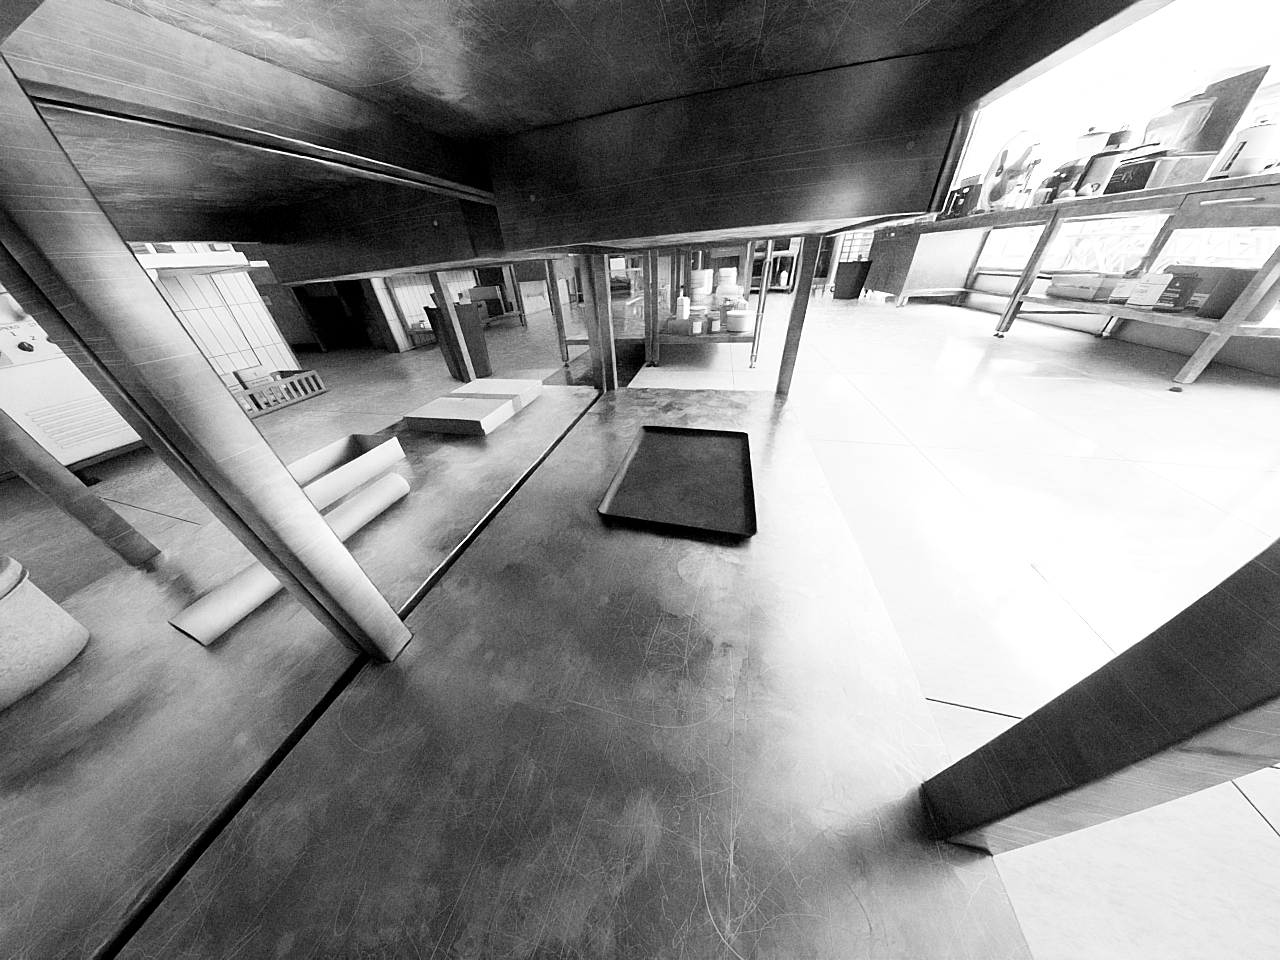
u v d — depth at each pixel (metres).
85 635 0.462
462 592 0.502
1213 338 1.248
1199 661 0.129
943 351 2.111
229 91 0.238
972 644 0.558
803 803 0.279
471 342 2.160
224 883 0.256
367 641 0.389
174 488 1.256
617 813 0.283
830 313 3.691
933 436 1.180
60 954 0.223
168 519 1.071
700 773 0.303
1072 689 0.176
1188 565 0.646
